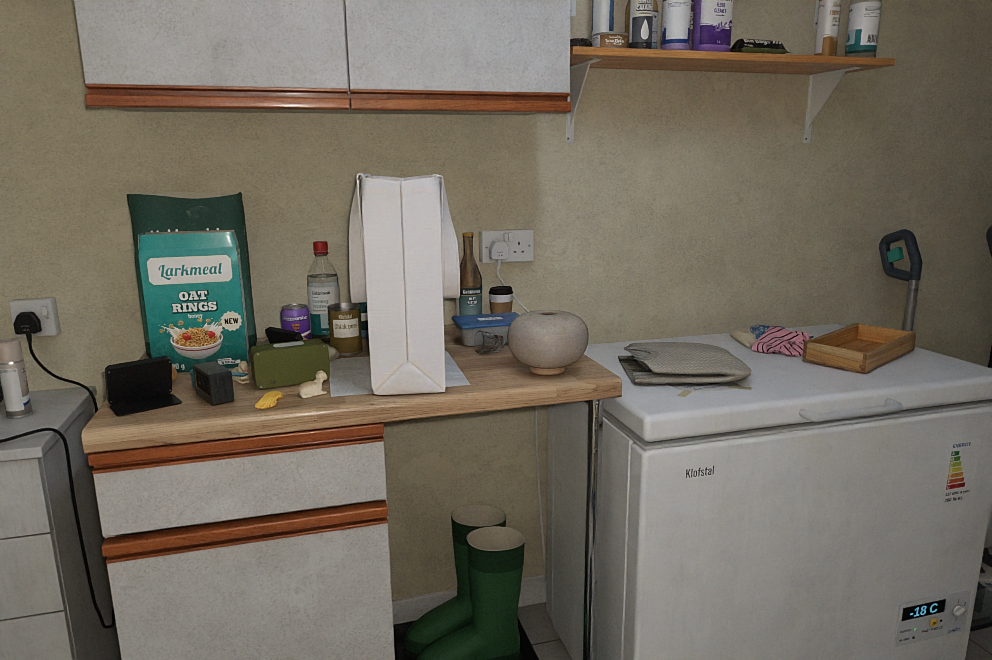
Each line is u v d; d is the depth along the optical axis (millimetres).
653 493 1421
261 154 1694
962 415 1609
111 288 1668
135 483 1221
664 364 1568
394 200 1240
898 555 1652
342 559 1359
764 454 1477
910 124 2186
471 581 1812
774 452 1483
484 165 1848
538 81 1519
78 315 1661
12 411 1480
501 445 2043
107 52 1290
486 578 1779
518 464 2072
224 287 1474
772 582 1562
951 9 2135
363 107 1420
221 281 1470
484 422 2012
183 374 1476
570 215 1945
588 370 1476
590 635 1594
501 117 1833
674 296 2091
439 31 1440
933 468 1621
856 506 1581
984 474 1671
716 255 2100
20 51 1516
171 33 1311
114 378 1256
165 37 1310
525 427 2051
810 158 2115
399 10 1411
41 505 1366
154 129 1619
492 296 1836
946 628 1749
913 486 1616
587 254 1984
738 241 2110
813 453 1513
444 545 2064
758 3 1959
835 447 1526
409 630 1950
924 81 2166
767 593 1565
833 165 2142
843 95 2098
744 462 1467
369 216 1248
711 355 1611
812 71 1978
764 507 1508
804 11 2003
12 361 1461
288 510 1307
